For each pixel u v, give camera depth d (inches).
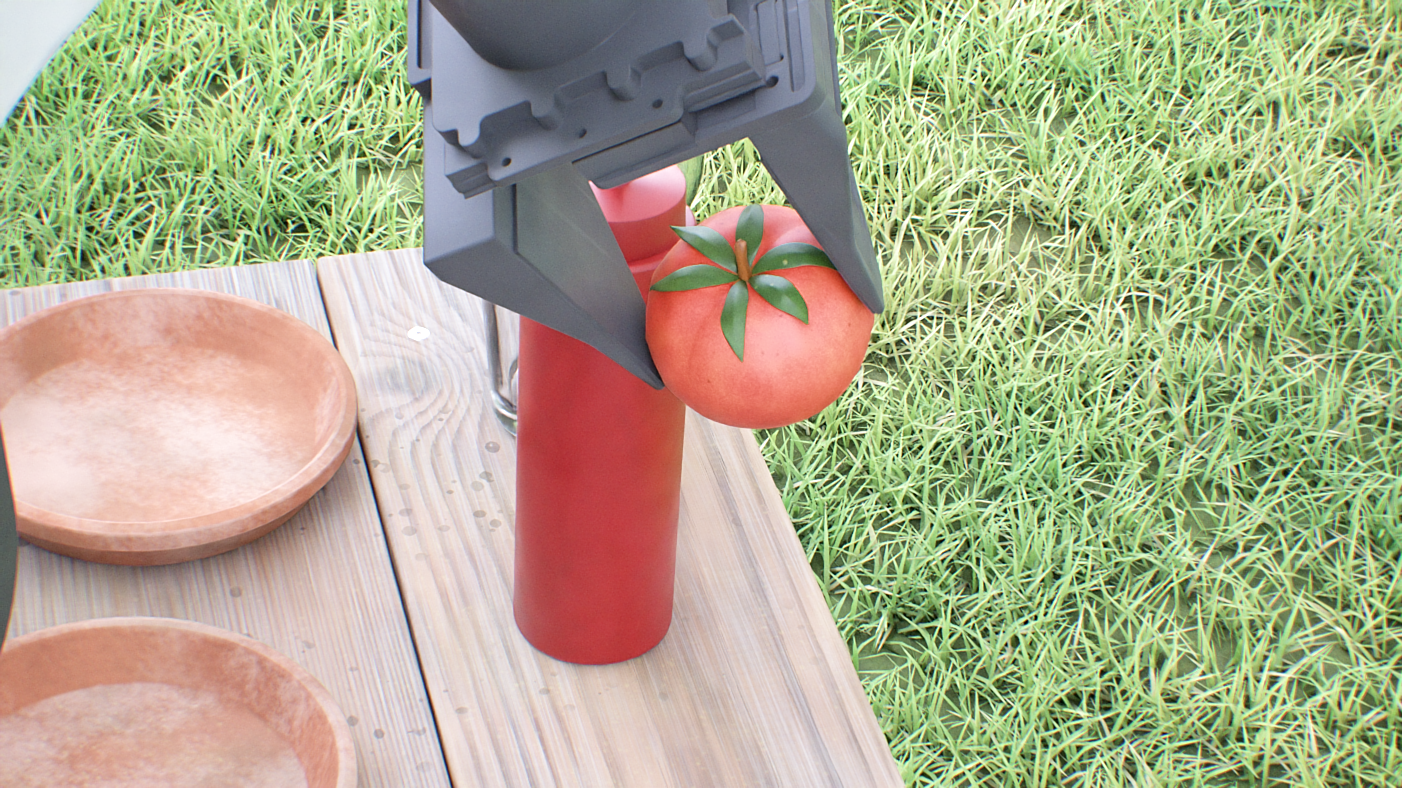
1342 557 90.49
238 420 44.48
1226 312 100.60
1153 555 90.15
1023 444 92.87
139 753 38.75
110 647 39.64
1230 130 110.03
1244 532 91.24
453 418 45.16
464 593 41.97
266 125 106.92
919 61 112.47
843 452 93.45
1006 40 113.45
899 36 114.31
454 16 28.00
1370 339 99.77
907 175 106.44
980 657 85.27
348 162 104.31
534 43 28.01
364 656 40.82
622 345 30.47
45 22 19.71
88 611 41.26
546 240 29.75
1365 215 104.33
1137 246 102.30
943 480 91.74
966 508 89.57
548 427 38.76
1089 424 94.24
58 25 19.90
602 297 30.42
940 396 93.45
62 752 38.68
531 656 40.99
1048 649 85.68
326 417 44.09
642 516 39.55
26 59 19.54
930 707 82.89
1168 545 89.54
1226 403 95.80
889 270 100.31
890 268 100.26
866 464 92.53
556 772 39.20
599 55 28.07
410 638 41.23
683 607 41.96
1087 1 116.95
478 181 28.64
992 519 88.15
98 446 43.82
